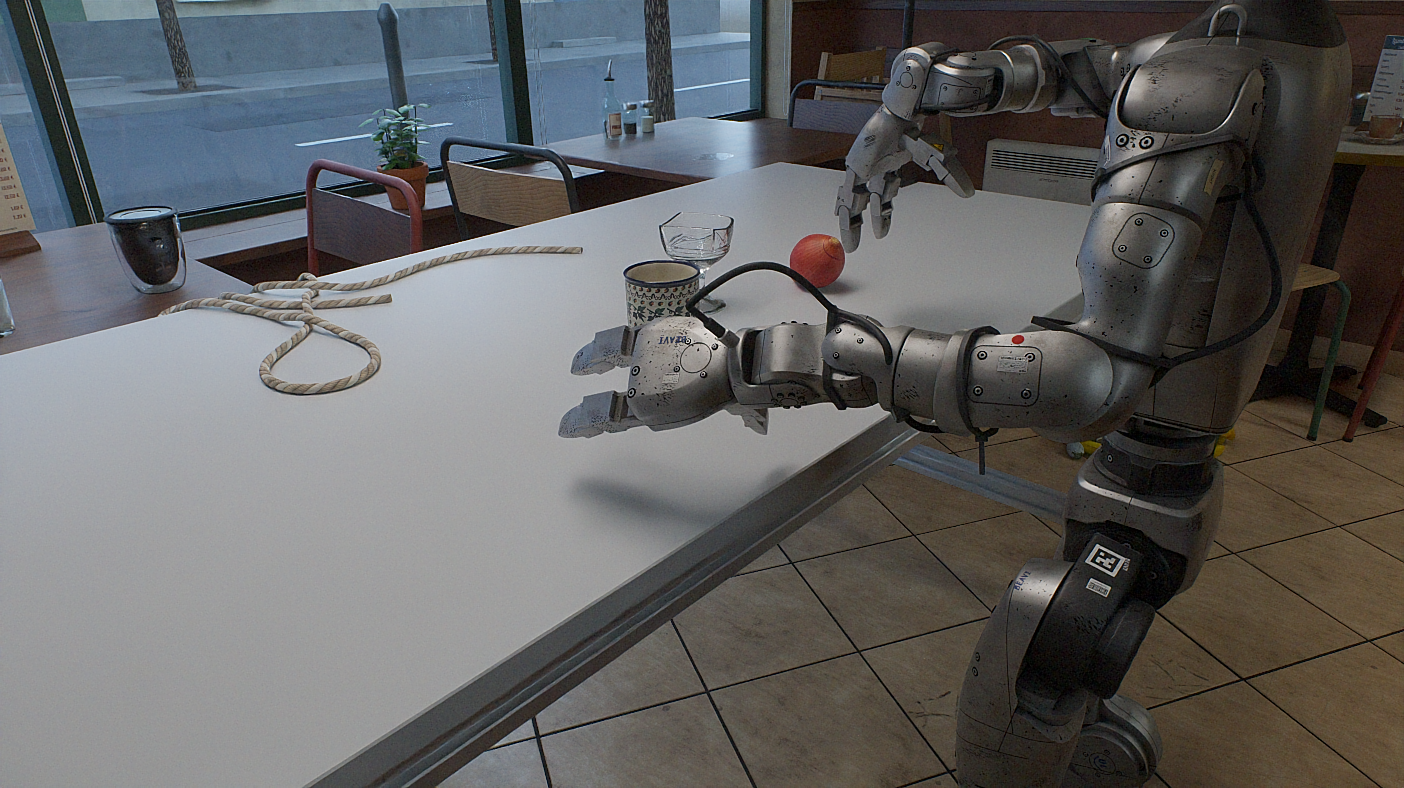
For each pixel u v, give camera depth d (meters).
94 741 0.523
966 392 0.579
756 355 0.659
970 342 0.588
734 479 0.776
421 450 0.833
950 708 1.607
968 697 0.838
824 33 3.684
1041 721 0.805
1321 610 1.840
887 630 1.797
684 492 0.758
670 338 0.694
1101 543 0.790
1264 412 2.636
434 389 0.954
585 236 1.495
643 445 0.834
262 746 0.517
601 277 1.294
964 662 1.712
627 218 1.599
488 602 0.630
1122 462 0.795
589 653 0.662
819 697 1.635
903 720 1.583
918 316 1.130
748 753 1.521
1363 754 1.506
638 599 0.665
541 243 1.460
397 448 0.837
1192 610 1.840
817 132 2.647
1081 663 0.746
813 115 3.069
